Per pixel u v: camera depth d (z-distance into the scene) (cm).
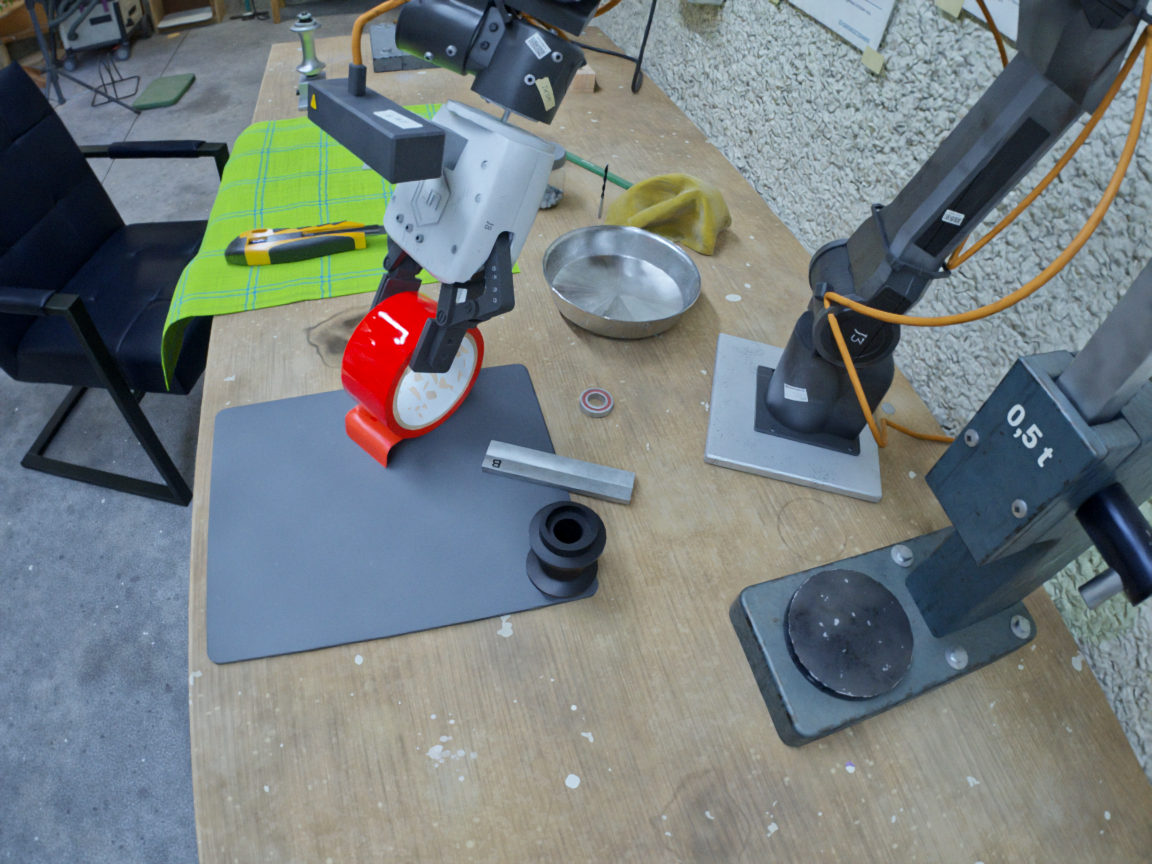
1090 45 24.7
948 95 48.8
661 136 88.2
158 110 276.7
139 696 114.7
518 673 40.2
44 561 129.2
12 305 93.5
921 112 52.3
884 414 57.5
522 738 37.6
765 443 52.5
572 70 36.2
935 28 47.6
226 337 56.0
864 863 33.7
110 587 128.2
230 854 31.0
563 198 74.6
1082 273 40.5
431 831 33.5
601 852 33.7
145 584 130.1
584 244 64.6
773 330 63.2
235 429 49.1
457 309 41.0
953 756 38.1
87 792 100.6
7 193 106.8
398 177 30.2
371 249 65.2
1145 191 33.9
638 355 58.9
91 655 118.0
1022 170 32.2
